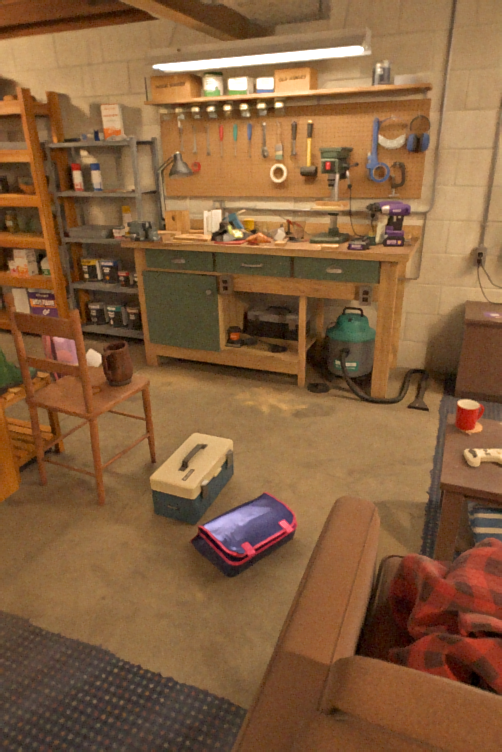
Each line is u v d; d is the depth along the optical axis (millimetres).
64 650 1581
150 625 1663
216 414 2983
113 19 3505
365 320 3194
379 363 3018
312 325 3693
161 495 2106
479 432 1926
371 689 635
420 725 599
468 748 577
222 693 1449
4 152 3675
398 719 606
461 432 1929
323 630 944
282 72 2950
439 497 2229
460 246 3120
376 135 3009
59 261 3966
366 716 615
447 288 3243
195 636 1621
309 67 2883
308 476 2399
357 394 3086
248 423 2876
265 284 3100
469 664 915
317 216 3379
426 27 2765
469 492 1624
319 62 3025
